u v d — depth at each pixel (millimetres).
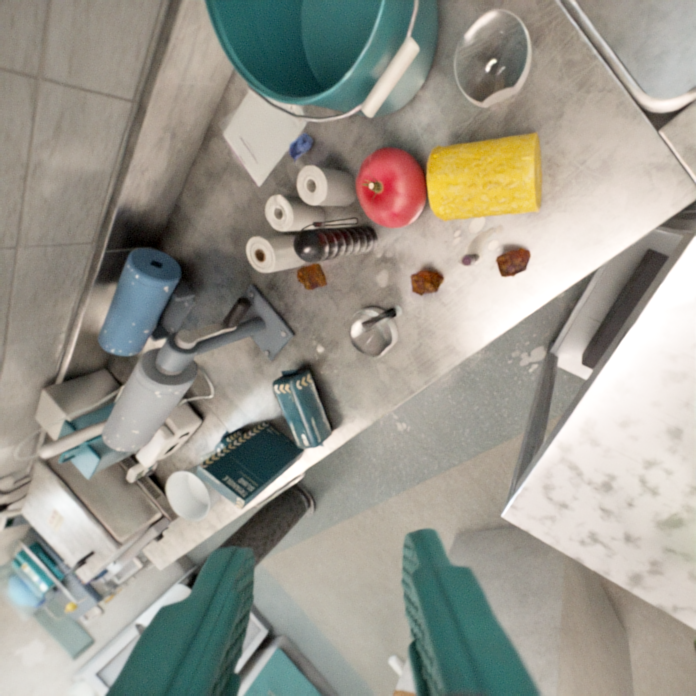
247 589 103
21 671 2560
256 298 690
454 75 440
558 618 1283
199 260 722
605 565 585
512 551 1676
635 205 419
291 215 515
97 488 1045
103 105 489
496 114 438
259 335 723
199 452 993
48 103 448
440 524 2024
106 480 1068
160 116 531
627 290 1047
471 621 81
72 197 567
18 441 1084
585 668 1289
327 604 2836
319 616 2959
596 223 440
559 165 433
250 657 3399
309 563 2714
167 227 723
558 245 465
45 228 581
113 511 1042
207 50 498
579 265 464
